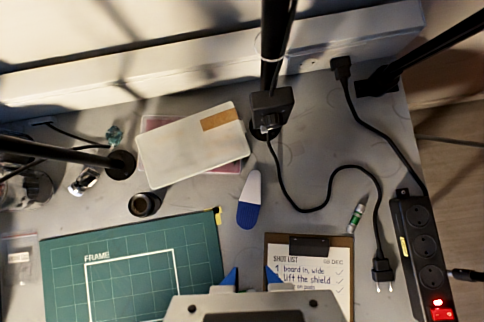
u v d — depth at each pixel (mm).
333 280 446
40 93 425
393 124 472
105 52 451
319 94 487
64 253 483
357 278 449
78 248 483
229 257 466
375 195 461
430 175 1187
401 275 445
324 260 451
